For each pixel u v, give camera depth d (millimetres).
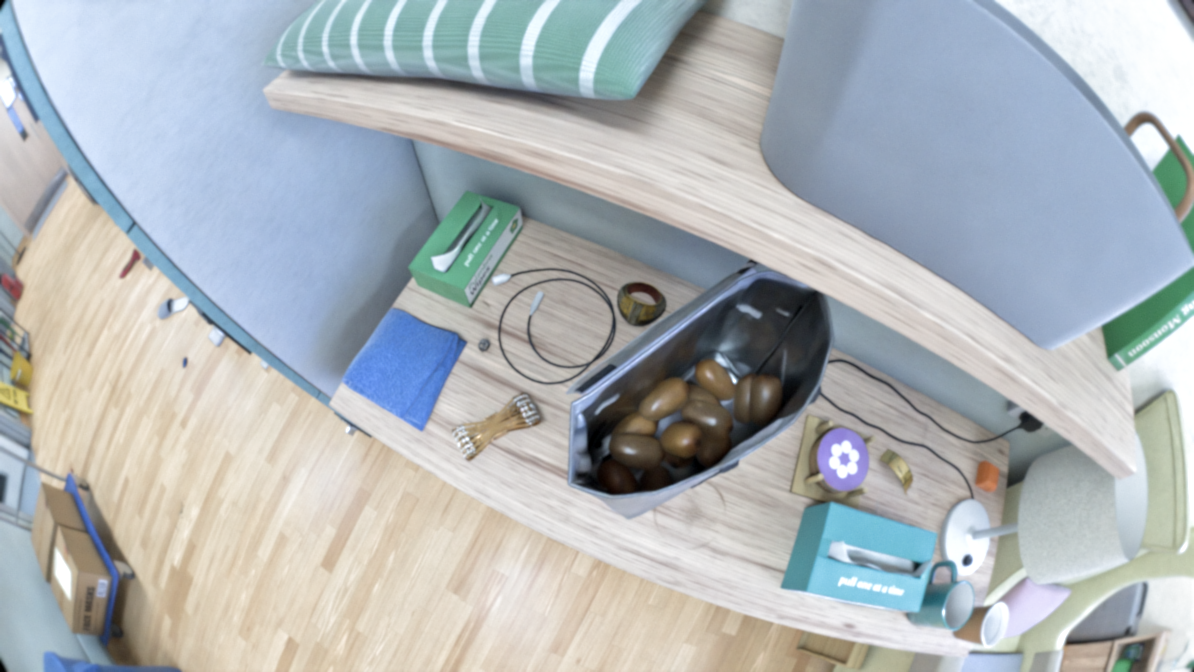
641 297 705
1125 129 115
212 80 289
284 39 226
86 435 1083
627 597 1141
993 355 188
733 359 648
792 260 219
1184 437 165
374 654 986
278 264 528
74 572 507
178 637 817
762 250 224
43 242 1666
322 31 214
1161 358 233
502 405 616
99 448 1078
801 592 476
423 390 606
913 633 464
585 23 181
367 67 231
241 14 272
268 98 282
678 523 555
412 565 1137
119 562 815
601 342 667
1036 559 303
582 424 392
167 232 319
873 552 487
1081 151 89
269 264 510
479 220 675
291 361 626
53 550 496
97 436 1101
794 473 585
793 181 215
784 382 556
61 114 113
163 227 311
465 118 241
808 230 214
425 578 1124
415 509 1216
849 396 646
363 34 208
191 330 1413
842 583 446
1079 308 145
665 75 272
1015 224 145
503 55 194
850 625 482
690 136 241
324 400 753
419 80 262
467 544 1184
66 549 532
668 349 448
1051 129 95
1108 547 188
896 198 183
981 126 121
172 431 1205
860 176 185
